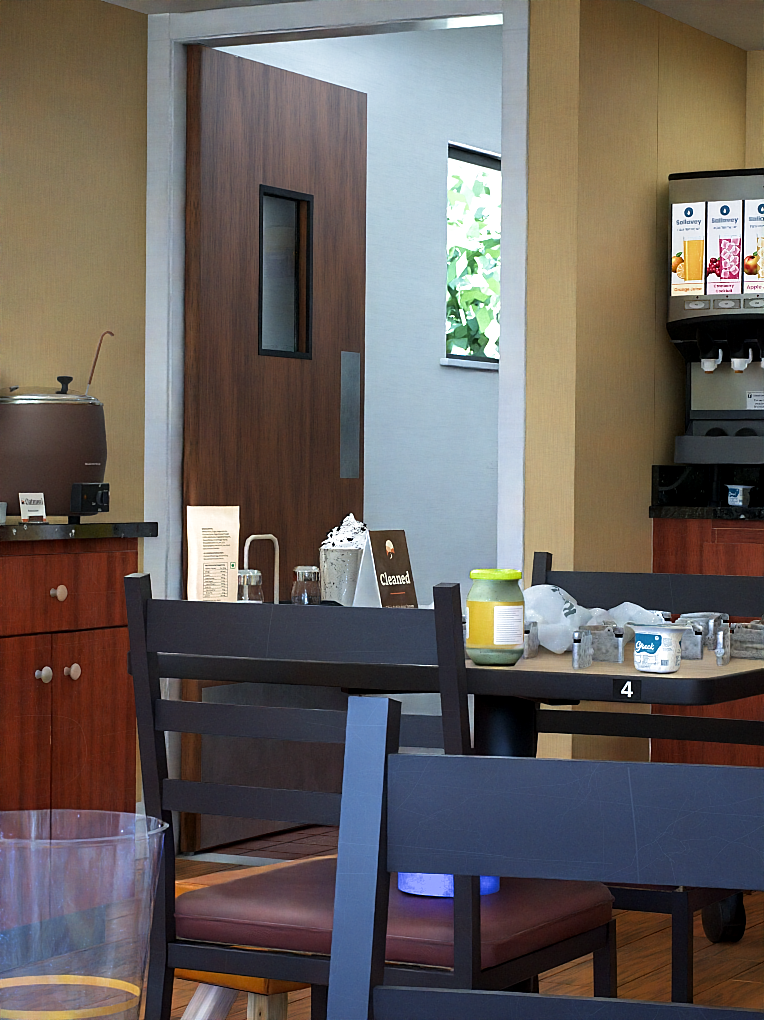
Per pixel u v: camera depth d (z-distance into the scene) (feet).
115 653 16.636
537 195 19.298
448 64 25.761
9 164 19.223
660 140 20.611
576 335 19.169
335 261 22.939
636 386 20.237
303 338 22.570
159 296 20.827
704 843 4.016
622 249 19.940
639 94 20.201
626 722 12.107
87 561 16.336
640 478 20.339
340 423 23.061
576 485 19.210
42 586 15.904
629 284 20.077
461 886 8.784
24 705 15.754
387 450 24.708
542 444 19.292
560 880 9.863
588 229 19.341
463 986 8.796
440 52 25.598
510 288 19.357
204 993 13.013
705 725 11.923
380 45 24.461
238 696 21.540
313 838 22.071
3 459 16.237
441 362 25.690
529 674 9.383
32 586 15.810
